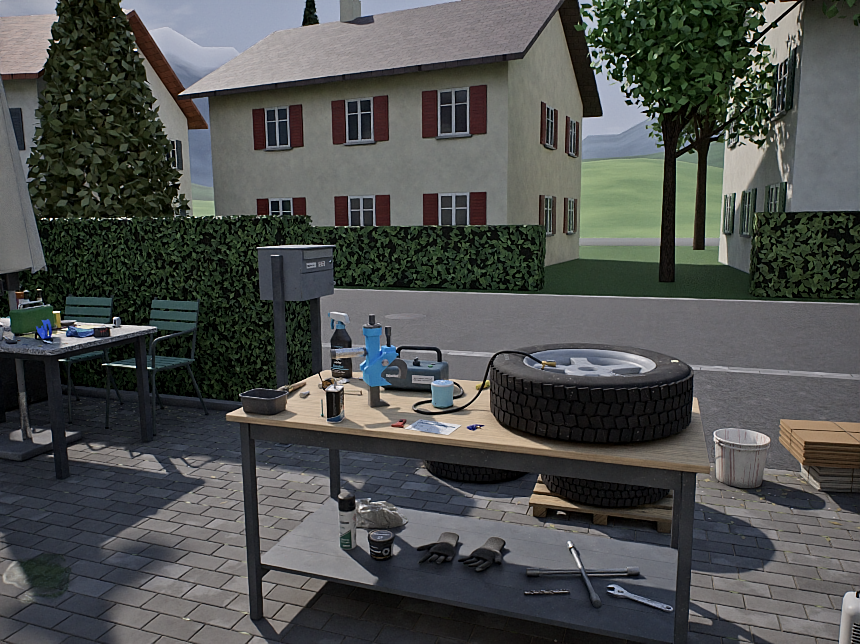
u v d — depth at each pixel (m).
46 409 4.986
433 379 2.417
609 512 2.988
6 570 2.665
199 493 3.406
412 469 3.707
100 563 2.719
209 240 4.863
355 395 2.413
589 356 2.285
